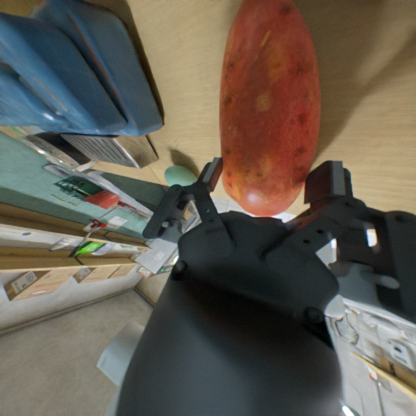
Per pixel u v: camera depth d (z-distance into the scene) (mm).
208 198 68
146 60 98
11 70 71
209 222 59
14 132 510
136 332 58
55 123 97
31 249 873
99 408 812
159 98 122
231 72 59
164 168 247
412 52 55
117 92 90
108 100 87
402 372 719
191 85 101
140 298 2197
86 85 75
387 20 51
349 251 58
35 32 56
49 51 60
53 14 61
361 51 59
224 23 68
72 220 1019
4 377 762
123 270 1600
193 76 95
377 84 65
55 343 1037
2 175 654
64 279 1000
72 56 66
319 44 62
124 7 78
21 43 54
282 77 51
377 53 58
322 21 57
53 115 91
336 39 59
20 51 56
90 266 1139
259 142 67
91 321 1368
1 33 52
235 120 68
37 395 753
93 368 992
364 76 65
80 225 1077
